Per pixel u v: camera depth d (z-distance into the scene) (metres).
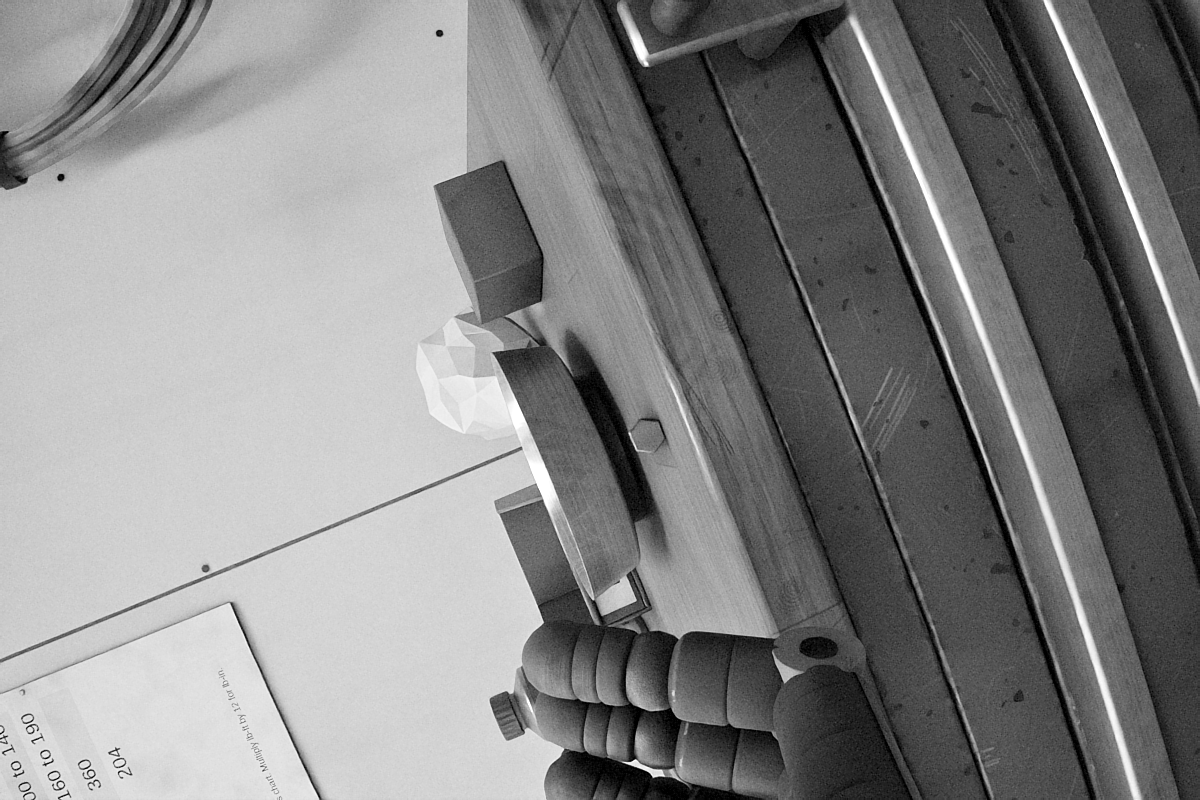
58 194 0.839
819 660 0.159
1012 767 0.352
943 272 0.336
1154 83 0.375
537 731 0.719
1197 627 0.366
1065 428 0.359
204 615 0.841
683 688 0.163
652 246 0.329
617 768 0.185
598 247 0.350
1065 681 0.355
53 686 0.814
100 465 0.835
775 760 0.169
